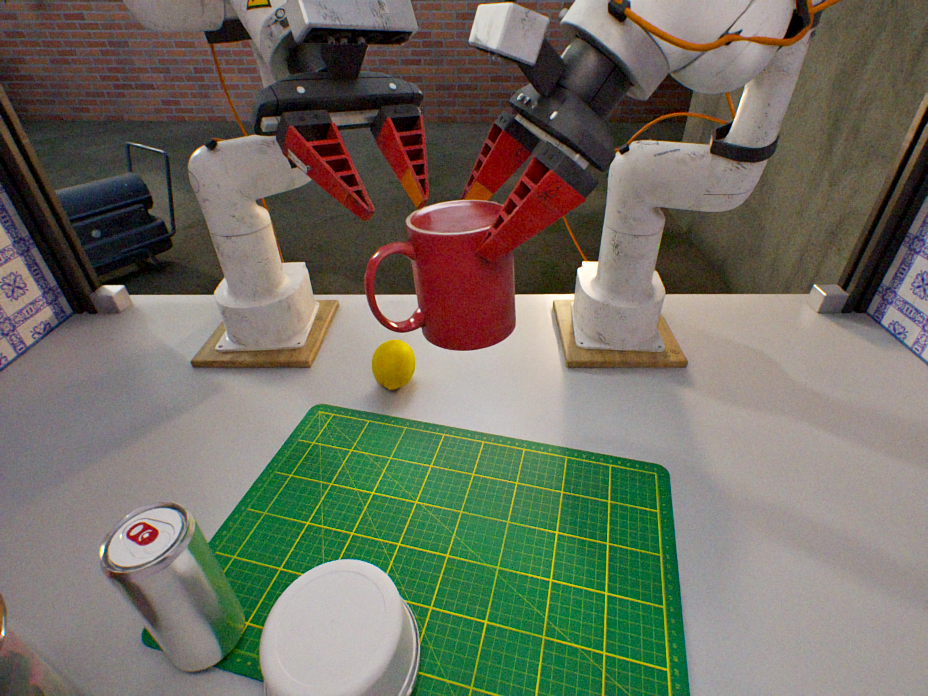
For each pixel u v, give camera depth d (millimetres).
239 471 568
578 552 481
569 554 479
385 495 536
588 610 436
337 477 557
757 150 546
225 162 618
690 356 740
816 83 1882
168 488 550
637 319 702
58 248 780
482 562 473
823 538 495
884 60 1555
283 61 395
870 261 780
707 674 398
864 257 786
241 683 395
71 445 603
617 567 468
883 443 597
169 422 634
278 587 455
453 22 5267
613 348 731
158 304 875
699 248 2927
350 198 371
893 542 491
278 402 663
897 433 611
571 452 584
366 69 5552
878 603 443
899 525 507
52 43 5539
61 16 5389
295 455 584
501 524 506
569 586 453
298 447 594
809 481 552
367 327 810
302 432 614
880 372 707
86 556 485
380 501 530
